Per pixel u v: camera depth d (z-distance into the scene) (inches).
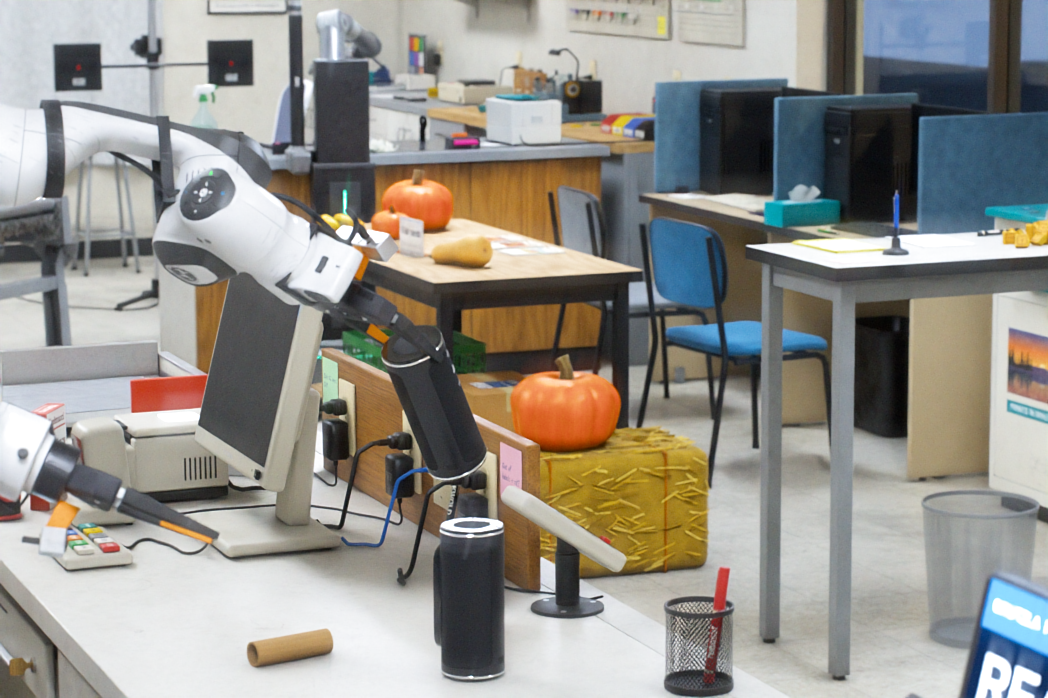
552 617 136.67
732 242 413.71
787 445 364.66
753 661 260.03
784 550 304.97
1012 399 320.91
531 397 292.17
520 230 416.64
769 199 399.77
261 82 572.77
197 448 163.46
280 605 139.34
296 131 382.64
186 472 163.41
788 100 370.30
